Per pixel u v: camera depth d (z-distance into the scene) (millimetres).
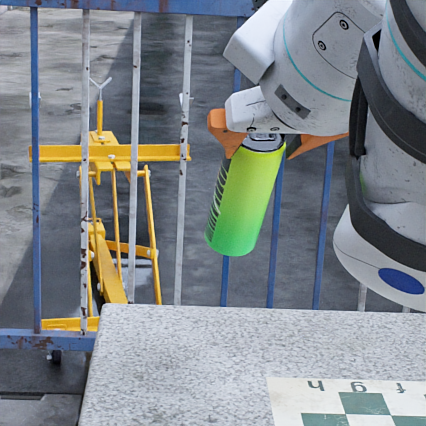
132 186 2253
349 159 542
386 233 508
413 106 413
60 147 2832
